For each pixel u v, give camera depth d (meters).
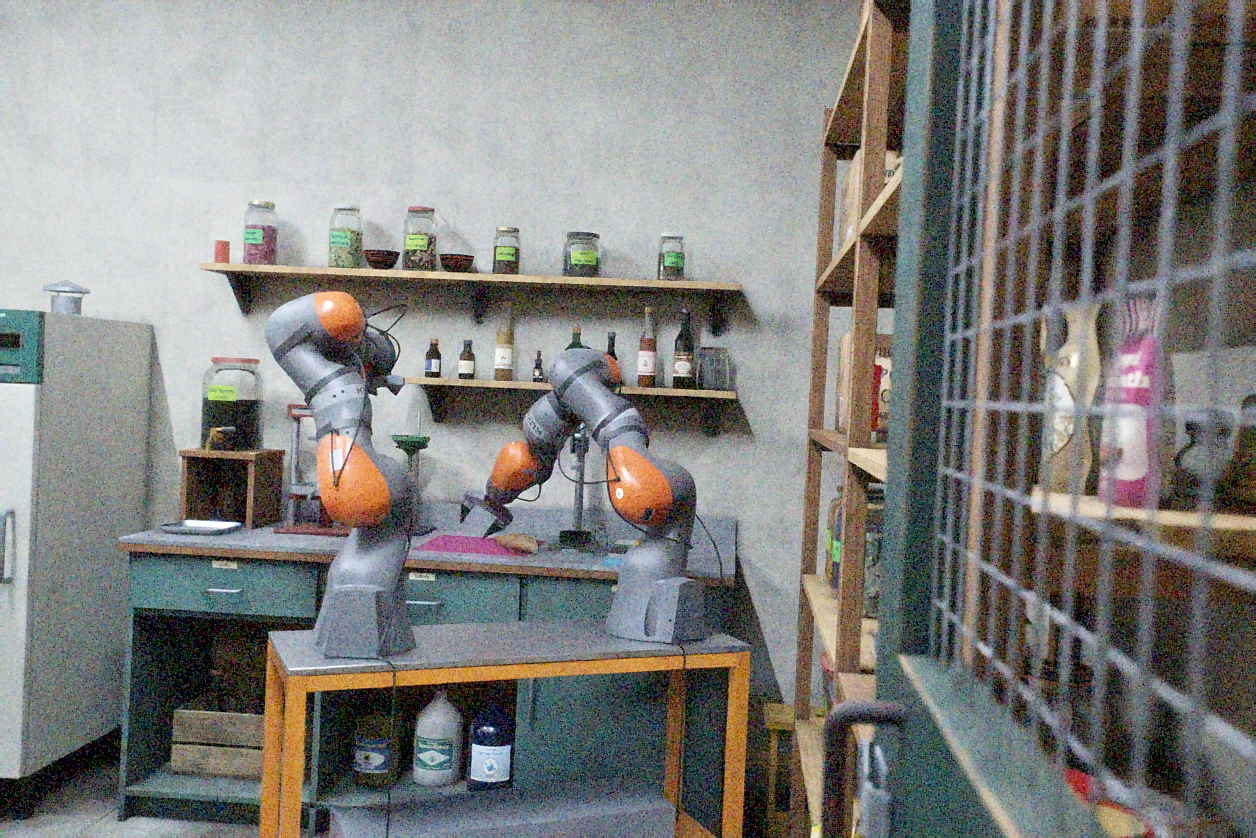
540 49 3.916
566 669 2.724
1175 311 1.640
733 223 3.867
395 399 3.987
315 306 2.717
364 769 3.603
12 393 3.416
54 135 4.082
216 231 4.035
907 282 0.758
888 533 0.791
